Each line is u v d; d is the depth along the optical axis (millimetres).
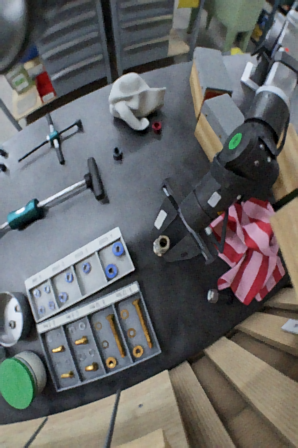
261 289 366
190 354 340
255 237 358
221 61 381
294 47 186
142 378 329
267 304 374
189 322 355
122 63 1404
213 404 211
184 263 380
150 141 440
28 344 334
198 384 249
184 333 350
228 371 238
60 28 903
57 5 51
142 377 329
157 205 405
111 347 339
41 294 357
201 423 171
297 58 188
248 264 368
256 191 223
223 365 260
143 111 429
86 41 1096
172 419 157
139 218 398
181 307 361
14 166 424
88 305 343
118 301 359
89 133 444
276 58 197
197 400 215
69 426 203
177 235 392
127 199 407
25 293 358
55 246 382
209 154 419
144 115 438
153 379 260
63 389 304
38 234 387
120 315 353
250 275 361
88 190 410
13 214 359
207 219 272
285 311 311
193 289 369
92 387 322
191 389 245
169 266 378
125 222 396
